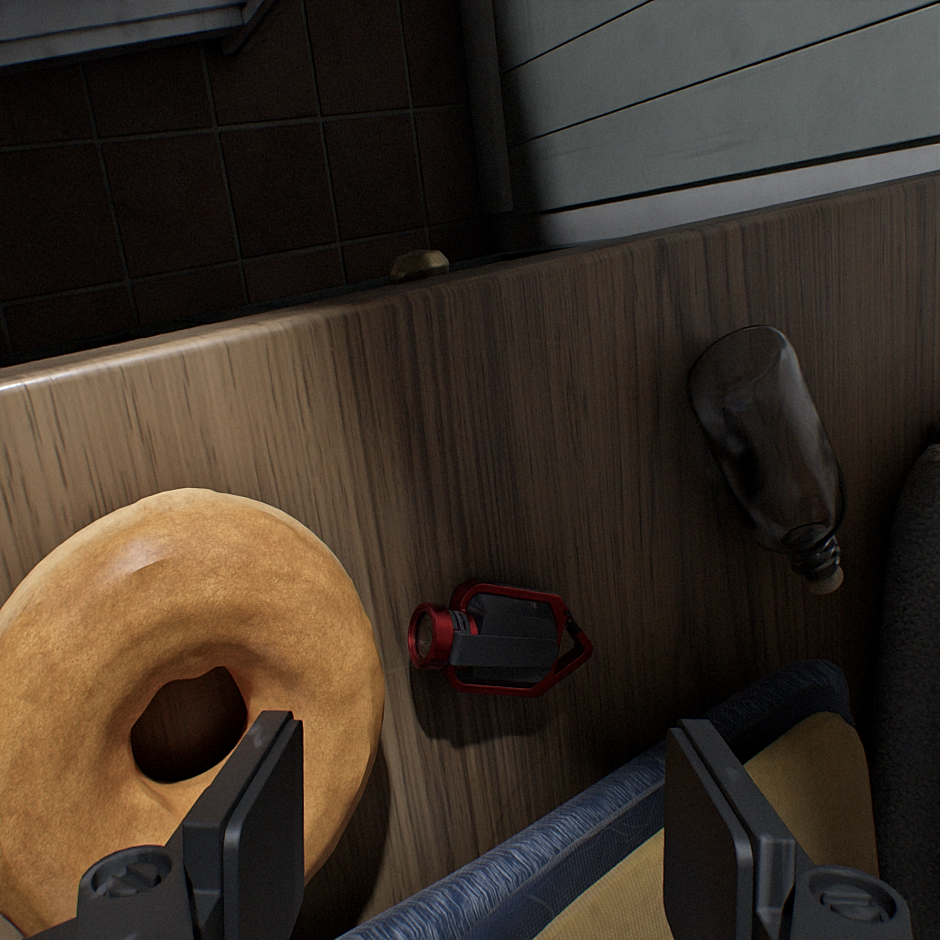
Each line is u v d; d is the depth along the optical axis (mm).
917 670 347
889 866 365
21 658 157
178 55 1007
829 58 711
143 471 194
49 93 940
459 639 221
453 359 235
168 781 197
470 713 256
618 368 269
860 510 354
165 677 173
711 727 129
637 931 221
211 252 1059
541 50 1067
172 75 1006
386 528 231
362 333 219
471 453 243
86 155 969
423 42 1175
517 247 1230
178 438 198
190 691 208
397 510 232
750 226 293
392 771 244
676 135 889
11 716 155
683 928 122
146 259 1019
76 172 966
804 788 248
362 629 197
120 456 191
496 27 1145
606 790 257
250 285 1092
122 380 189
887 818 363
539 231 1170
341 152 1133
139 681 168
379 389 224
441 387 234
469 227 1257
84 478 188
